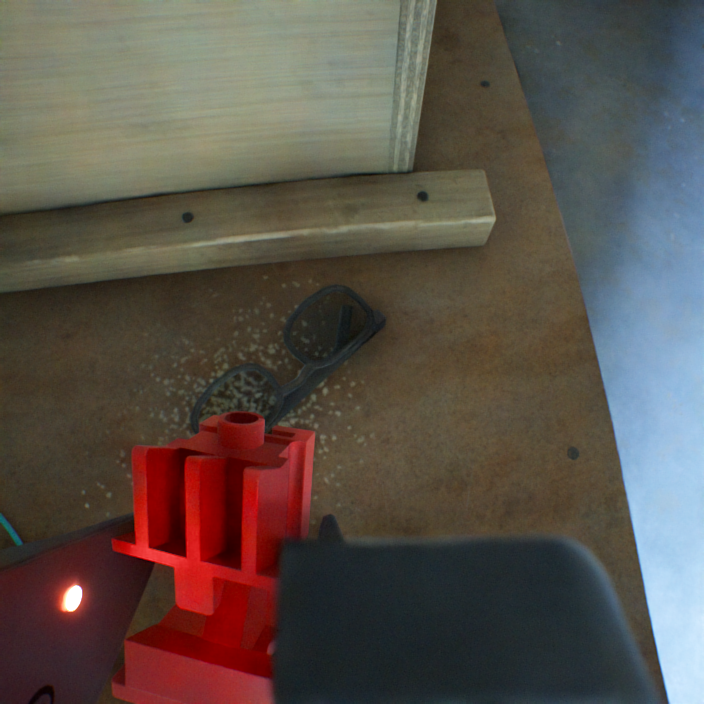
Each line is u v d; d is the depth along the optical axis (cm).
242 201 33.0
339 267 35.8
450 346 34.0
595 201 141.8
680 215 141.1
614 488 31.1
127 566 11.5
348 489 31.0
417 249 35.9
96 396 32.6
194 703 11.3
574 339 34.3
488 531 30.3
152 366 33.3
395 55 24.6
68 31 21.1
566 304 35.1
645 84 157.8
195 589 10.6
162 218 32.6
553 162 145.9
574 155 147.0
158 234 32.2
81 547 9.6
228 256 34.1
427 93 41.1
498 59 42.7
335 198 33.1
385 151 32.0
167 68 23.7
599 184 143.8
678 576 109.7
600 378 33.4
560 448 31.9
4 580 7.4
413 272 35.7
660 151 148.7
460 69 42.2
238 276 35.5
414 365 33.6
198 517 10.2
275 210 32.8
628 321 129.9
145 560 12.5
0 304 34.6
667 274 134.7
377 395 32.9
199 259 34.0
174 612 14.5
